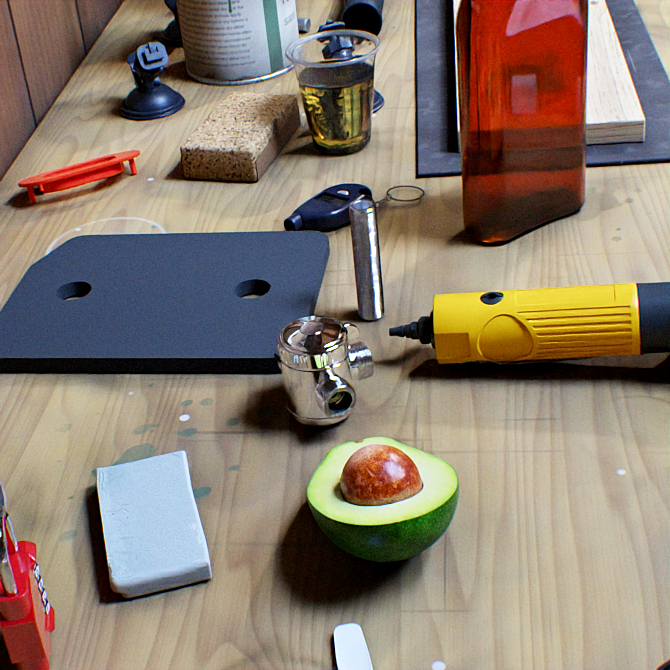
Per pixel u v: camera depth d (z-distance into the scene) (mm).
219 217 939
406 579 599
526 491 642
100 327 802
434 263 847
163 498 648
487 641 561
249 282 833
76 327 805
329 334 684
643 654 545
